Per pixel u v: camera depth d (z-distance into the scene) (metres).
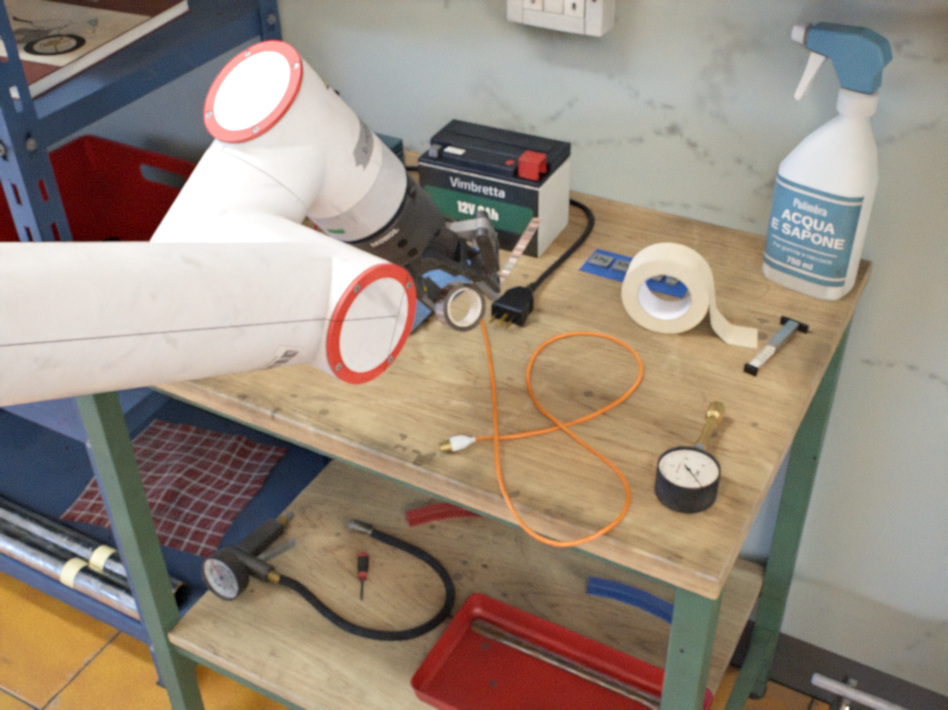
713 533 0.875
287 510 1.603
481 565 1.511
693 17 1.147
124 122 1.681
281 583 1.456
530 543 1.542
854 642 1.524
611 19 1.184
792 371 1.041
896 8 1.045
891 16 1.051
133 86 1.227
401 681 1.361
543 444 0.964
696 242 1.233
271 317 0.603
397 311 0.685
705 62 1.167
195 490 1.823
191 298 0.556
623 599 1.454
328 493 1.630
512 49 1.274
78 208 1.692
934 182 1.118
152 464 1.879
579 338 1.090
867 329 1.247
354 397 1.021
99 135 1.727
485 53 1.295
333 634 1.421
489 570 1.503
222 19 1.348
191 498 1.809
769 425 0.979
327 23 1.386
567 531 0.891
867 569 1.441
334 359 0.651
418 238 0.841
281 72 0.717
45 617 1.770
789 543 1.418
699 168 1.239
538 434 0.975
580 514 0.894
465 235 0.877
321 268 0.645
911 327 1.219
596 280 1.174
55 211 1.170
